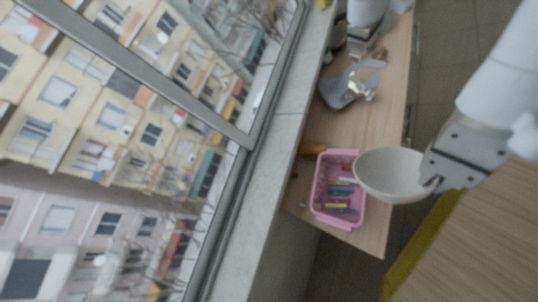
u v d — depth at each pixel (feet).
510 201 1.171
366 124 1.856
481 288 1.109
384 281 2.383
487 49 3.111
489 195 1.265
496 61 0.430
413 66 4.021
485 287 1.097
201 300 1.789
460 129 0.552
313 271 3.748
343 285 3.282
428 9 4.284
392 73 1.876
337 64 2.492
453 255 1.280
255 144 2.223
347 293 3.187
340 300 3.212
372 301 2.900
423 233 2.519
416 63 3.998
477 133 0.518
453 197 2.442
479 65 3.122
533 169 1.137
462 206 1.354
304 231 3.129
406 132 2.348
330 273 3.517
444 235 1.363
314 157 2.137
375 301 2.873
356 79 1.971
